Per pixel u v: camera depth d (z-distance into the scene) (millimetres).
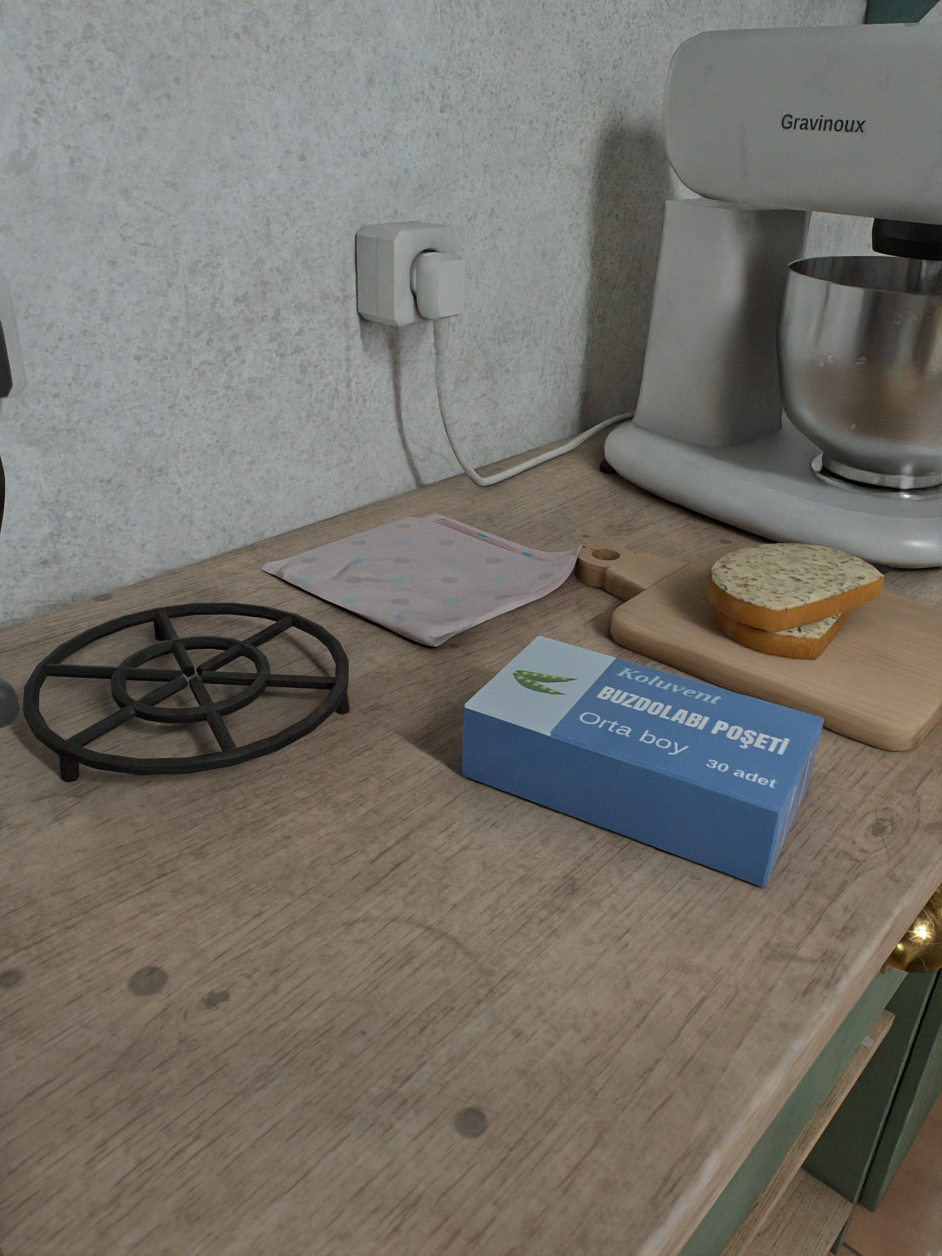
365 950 384
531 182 830
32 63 518
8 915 395
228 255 642
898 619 611
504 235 828
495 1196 299
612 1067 340
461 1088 331
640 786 430
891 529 703
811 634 558
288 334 698
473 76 745
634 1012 361
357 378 760
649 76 898
